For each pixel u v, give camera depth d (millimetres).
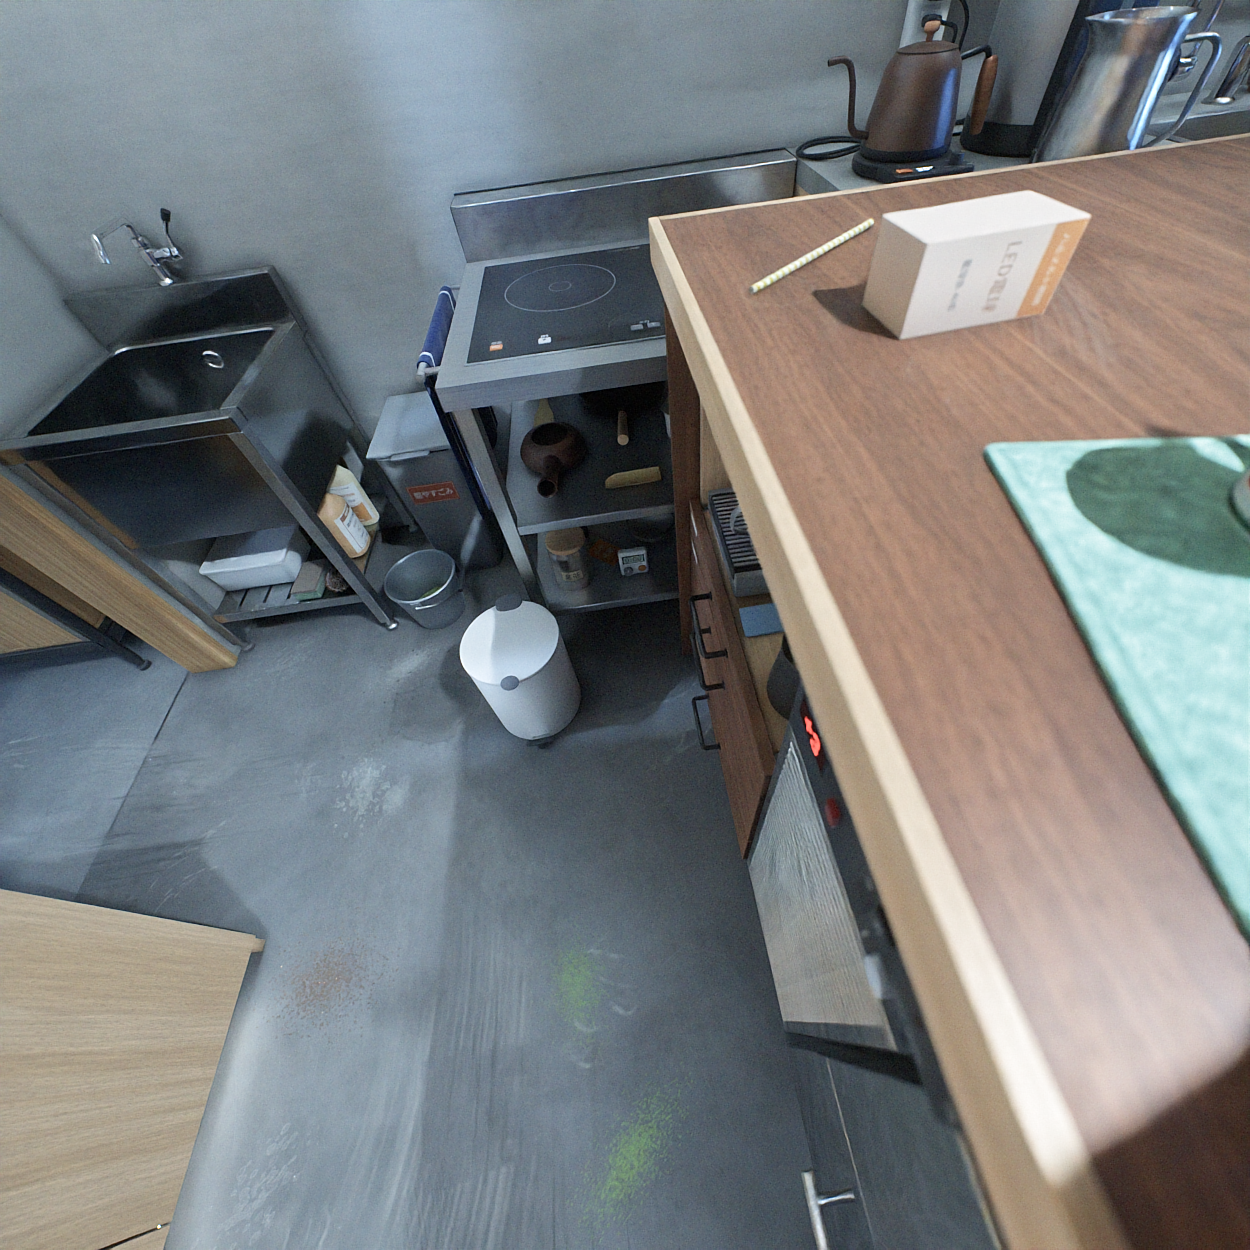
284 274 1168
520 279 1022
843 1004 453
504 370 804
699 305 456
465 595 1534
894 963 227
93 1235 655
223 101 952
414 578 1479
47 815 1214
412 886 1052
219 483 1058
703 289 476
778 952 755
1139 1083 138
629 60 977
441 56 943
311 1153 822
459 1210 771
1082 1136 133
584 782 1156
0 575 1156
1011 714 203
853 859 368
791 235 542
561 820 1109
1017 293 379
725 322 432
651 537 1310
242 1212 788
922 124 849
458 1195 780
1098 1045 143
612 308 902
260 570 1350
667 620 1415
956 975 158
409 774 1202
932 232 351
